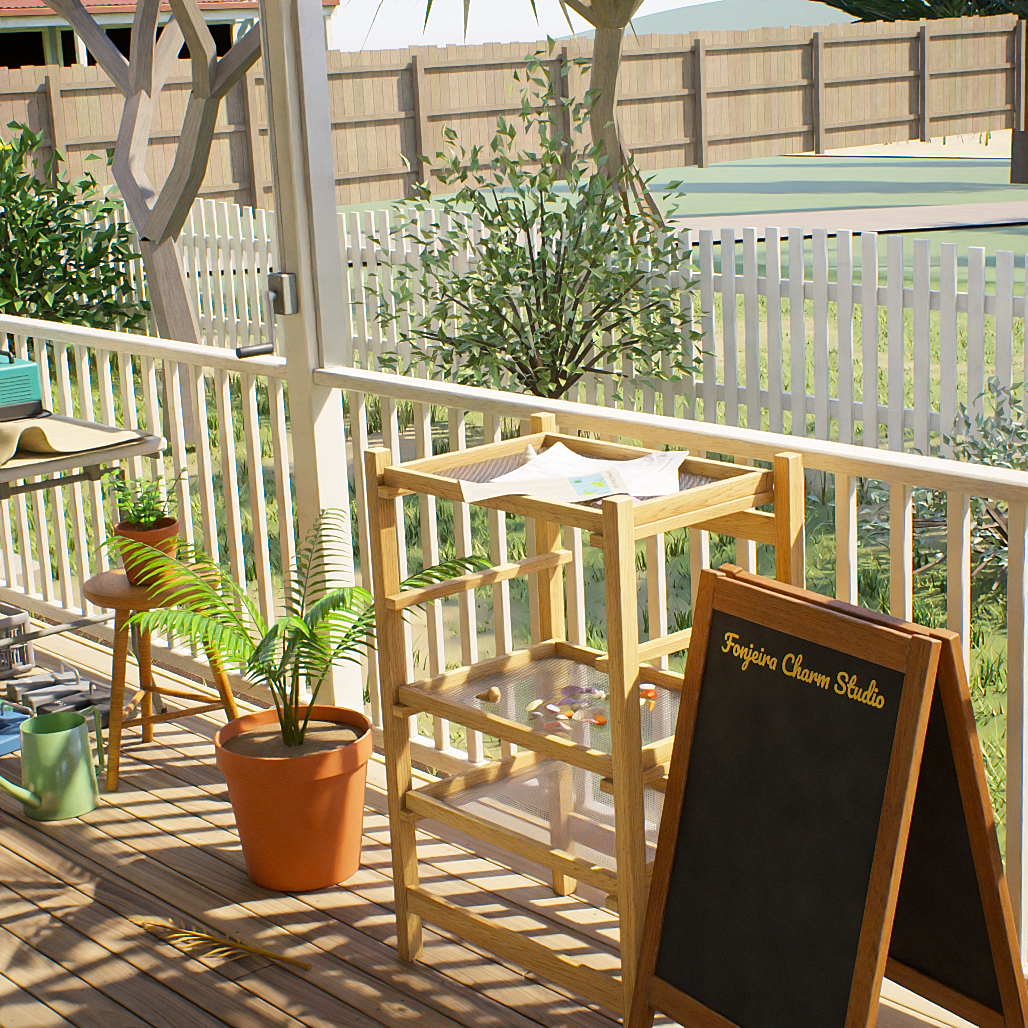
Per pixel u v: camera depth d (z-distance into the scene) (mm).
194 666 5055
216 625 3705
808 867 2812
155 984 3590
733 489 3173
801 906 2819
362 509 4365
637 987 3109
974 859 2807
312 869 3934
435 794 3573
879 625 2740
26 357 5504
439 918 3526
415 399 4099
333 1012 3451
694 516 3115
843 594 3328
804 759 2833
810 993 2792
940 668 2693
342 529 4491
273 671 3853
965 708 2691
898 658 2683
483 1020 3396
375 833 4223
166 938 3774
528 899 3861
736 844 2944
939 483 3098
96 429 4888
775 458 3211
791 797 2851
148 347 4898
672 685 3489
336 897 3915
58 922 3869
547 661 3674
